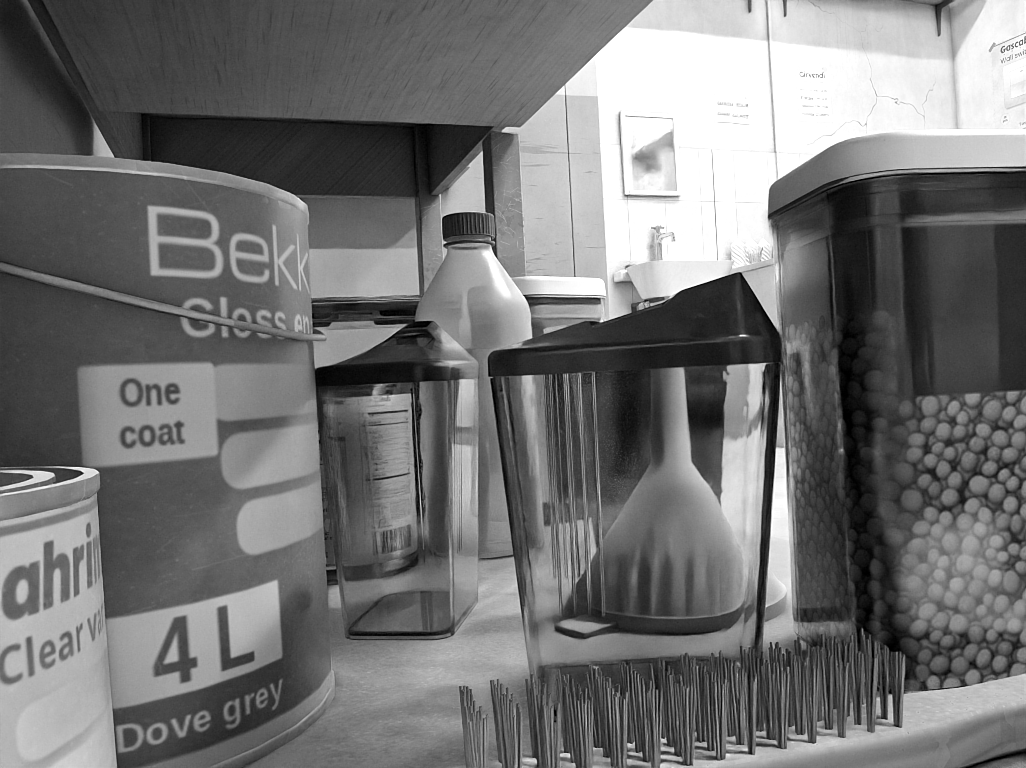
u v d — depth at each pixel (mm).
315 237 2090
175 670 249
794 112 4308
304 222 317
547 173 2283
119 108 892
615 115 3989
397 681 335
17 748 130
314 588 305
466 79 869
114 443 240
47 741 135
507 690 220
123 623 241
